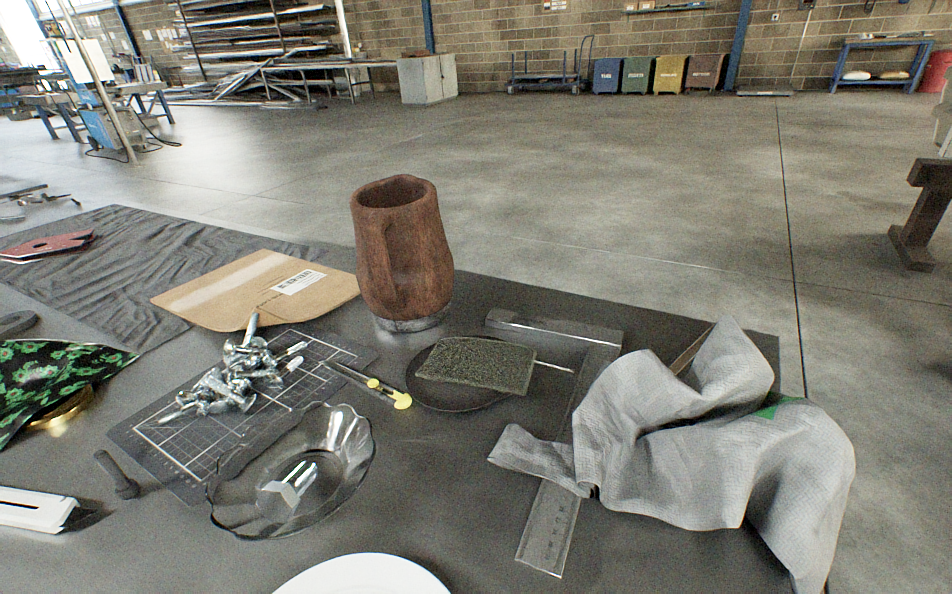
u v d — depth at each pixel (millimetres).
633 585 303
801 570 285
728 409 357
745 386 351
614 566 314
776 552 298
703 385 349
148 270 797
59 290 750
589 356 502
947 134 2009
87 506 384
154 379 529
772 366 479
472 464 396
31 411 471
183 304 673
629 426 409
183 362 554
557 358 514
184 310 657
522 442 401
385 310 553
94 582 328
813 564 288
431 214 519
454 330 576
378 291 499
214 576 326
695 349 497
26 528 367
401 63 8455
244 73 11267
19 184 1443
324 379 505
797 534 293
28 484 408
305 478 367
